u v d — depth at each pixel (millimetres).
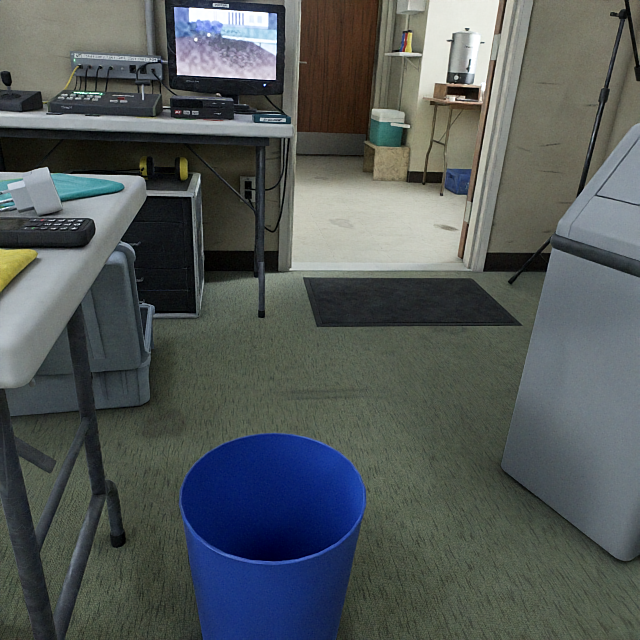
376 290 2526
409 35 4660
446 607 1043
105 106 1810
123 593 1036
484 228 2761
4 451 572
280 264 2693
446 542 1189
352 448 1468
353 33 5894
